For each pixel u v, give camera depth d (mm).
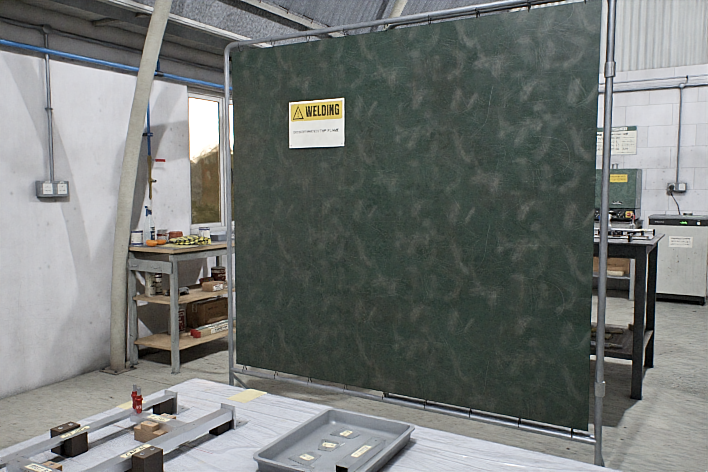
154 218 4297
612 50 2178
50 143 3578
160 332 4386
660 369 3966
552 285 2346
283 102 2924
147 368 3979
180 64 4446
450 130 2510
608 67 2180
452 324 2561
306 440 1011
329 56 2779
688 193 6534
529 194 2369
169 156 4391
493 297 2467
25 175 3492
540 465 934
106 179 3949
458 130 2489
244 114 3047
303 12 4700
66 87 3686
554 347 2357
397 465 933
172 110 4398
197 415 1135
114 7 3489
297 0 4584
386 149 2667
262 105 2986
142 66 3587
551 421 2383
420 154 2589
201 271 4710
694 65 6430
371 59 2670
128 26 3932
